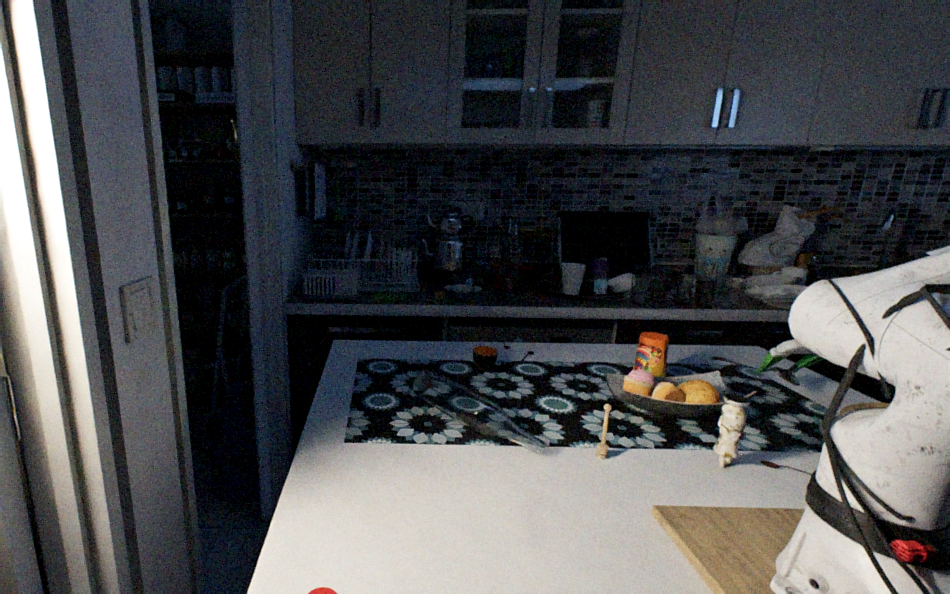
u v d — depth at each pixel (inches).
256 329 65.80
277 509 29.84
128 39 26.96
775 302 68.94
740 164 84.67
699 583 24.55
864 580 20.29
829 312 21.94
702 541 26.45
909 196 84.92
